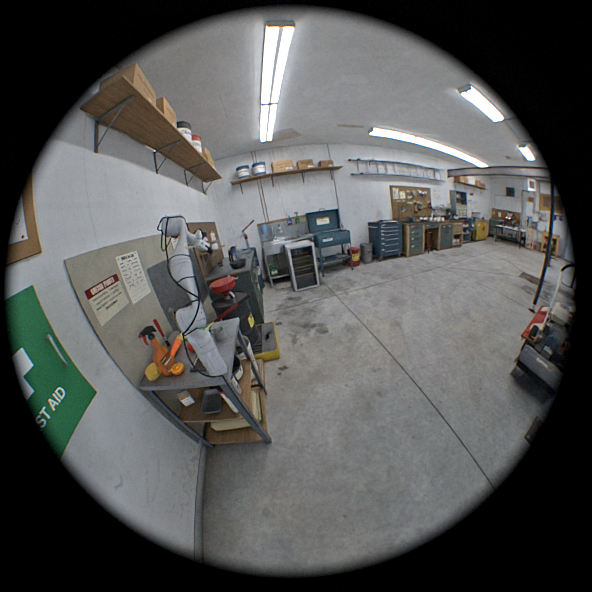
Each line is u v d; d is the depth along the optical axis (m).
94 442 0.240
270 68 0.804
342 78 1.031
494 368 0.863
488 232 5.006
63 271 0.329
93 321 0.464
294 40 0.496
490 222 4.658
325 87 1.226
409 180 3.769
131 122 0.505
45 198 0.187
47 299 0.243
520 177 2.241
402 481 0.531
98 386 0.394
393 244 3.836
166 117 0.660
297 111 1.790
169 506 0.331
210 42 0.369
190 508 0.426
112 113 0.334
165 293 1.133
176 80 0.651
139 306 0.818
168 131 0.815
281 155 3.213
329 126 2.355
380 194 3.852
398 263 3.737
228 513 0.492
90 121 0.261
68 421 0.147
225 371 0.696
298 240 3.589
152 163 1.006
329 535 0.342
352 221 4.038
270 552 0.259
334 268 4.172
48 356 0.165
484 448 0.409
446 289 2.281
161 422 0.677
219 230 3.210
